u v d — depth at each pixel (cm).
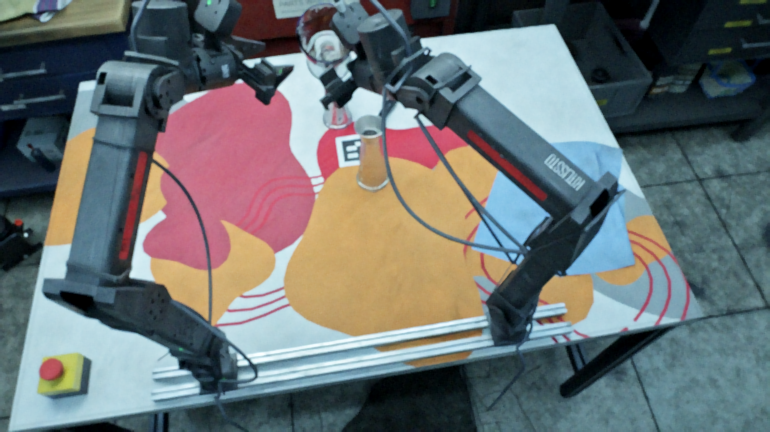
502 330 88.5
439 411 166.9
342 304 101.3
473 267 105.2
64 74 150.2
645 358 174.6
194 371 84.5
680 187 212.1
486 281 103.5
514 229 109.7
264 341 97.5
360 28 62.8
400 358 93.5
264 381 91.5
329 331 98.4
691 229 201.4
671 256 106.0
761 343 176.6
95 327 99.2
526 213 111.8
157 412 93.1
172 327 67.4
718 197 209.3
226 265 106.1
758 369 171.8
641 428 162.6
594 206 63.3
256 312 100.6
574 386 155.8
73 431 100.3
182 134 125.1
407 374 173.3
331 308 100.9
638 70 196.1
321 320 99.6
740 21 163.2
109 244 52.2
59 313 100.7
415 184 116.4
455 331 96.4
